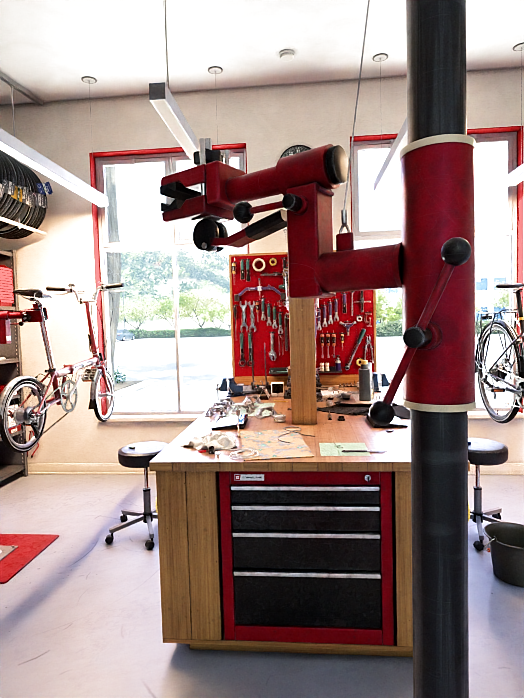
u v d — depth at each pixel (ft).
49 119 14.086
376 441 6.896
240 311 13.378
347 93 13.285
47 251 14.326
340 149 1.931
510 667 6.040
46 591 8.092
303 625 6.209
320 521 6.108
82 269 14.262
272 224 2.109
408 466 5.868
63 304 14.378
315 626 6.204
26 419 8.318
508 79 12.890
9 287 13.881
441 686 1.717
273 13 9.904
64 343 14.447
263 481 6.118
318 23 10.342
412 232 1.662
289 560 6.175
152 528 9.761
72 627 7.095
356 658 6.278
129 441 14.443
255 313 13.344
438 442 1.668
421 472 1.715
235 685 5.866
